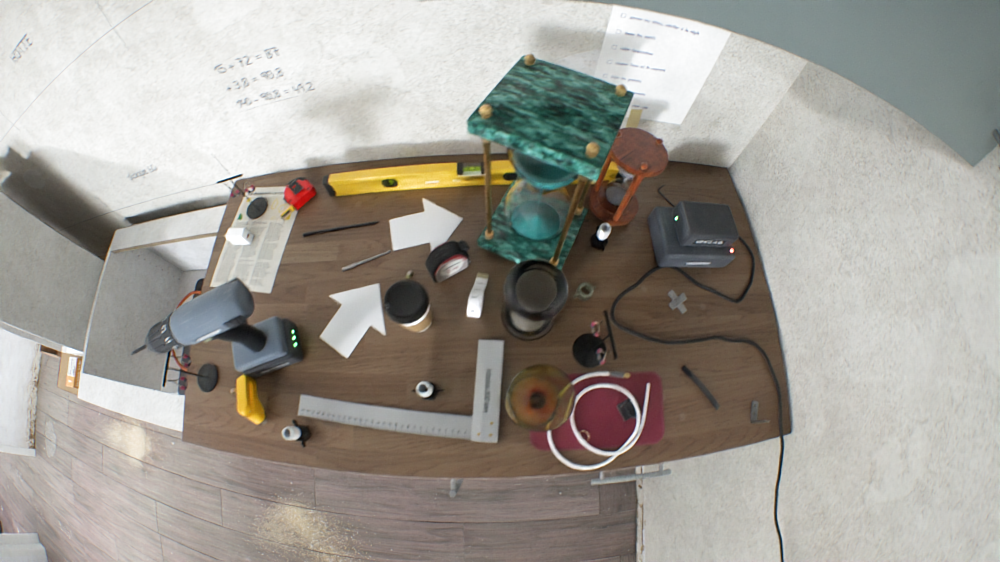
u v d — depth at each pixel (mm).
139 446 1255
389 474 501
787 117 490
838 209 408
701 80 496
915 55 83
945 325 206
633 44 450
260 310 593
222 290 360
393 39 445
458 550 1196
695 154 690
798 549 408
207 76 425
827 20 99
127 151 516
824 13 96
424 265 622
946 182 186
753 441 505
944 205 197
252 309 392
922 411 229
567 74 377
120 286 749
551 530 1224
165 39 322
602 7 395
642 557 1114
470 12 411
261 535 1169
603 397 540
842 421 389
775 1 102
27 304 404
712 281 612
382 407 533
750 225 665
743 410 526
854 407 367
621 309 593
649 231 647
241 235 609
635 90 541
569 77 374
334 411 530
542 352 569
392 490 1280
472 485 1293
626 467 503
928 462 197
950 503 134
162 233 708
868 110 297
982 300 144
